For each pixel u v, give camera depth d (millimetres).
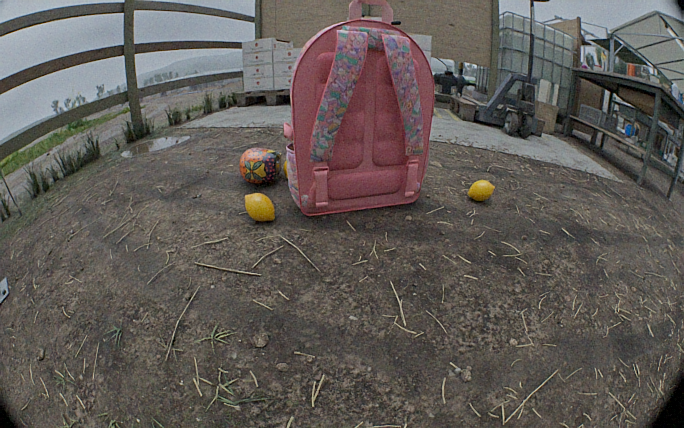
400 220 551
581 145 1607
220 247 461
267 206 522
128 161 969
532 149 1160
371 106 477
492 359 242
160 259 414
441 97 2800
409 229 523
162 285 356
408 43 408
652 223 417
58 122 763
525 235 479
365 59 427
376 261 437
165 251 436
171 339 267
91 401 127
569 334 230
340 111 442
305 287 384
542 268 377
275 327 314
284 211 587
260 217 519
